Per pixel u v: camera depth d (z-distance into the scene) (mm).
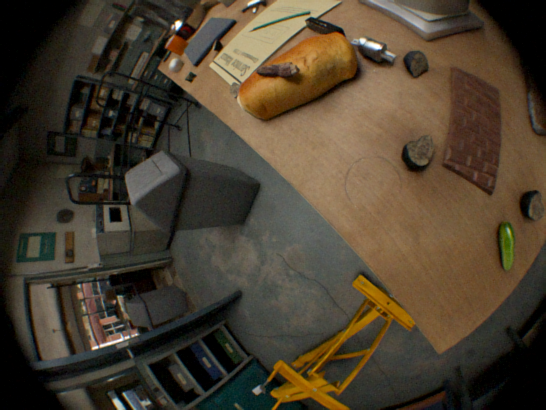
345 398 778
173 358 921
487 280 74
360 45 126
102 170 1977
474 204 93
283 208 1121
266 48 222
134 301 1395
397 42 114
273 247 1165
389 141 145
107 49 821
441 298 108
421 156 113
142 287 2459
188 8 355
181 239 1887
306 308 1027
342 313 894
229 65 275
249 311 1305
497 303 57
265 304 1211
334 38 118
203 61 354
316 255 1000
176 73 472
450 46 68
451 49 69
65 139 1146
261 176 1215
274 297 1165
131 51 1127
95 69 840
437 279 115
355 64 134
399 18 92
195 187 776
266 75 155
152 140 2362
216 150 1500
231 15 310
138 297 1514
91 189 1468
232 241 1381
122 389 1348
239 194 1077
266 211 1194
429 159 111
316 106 188
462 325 83
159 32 1171
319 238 991
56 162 1172
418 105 121
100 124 1513
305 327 1026
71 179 1366
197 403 669
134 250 1598
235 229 1359
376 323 770
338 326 900
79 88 883
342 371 841
